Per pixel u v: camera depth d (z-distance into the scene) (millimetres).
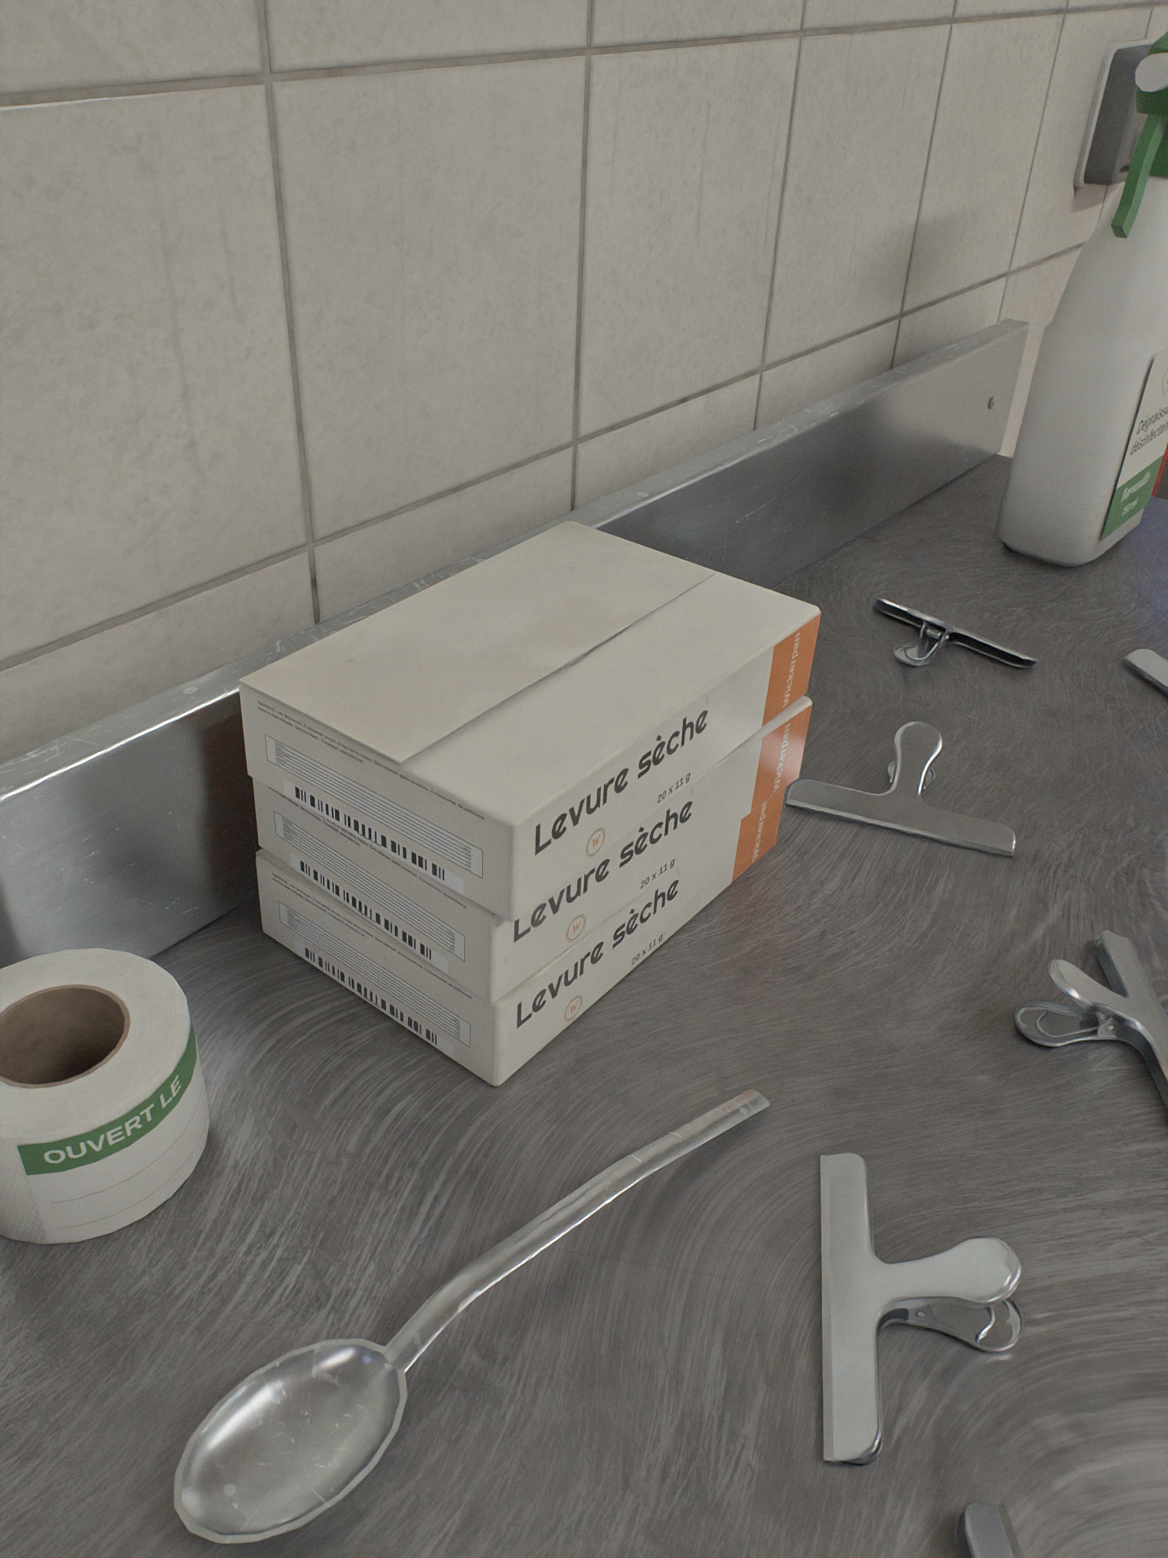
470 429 510
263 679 397
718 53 537
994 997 447
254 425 428
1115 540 751
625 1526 298
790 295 656
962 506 813
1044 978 455
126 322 377
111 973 377
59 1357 327
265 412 429
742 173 583
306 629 463
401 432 481
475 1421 317
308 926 439
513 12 444
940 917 481
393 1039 421
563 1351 333
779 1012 437
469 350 492
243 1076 406
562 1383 326
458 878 368
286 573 465
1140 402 683
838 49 603
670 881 448
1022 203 831
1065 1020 436
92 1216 350
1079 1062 423
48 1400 318
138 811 416
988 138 758
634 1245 360
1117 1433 320
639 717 391
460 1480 305
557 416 549
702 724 410
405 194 439
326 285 428
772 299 645
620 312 554
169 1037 357
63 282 358
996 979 454
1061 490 714
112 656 420
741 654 424
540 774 366
